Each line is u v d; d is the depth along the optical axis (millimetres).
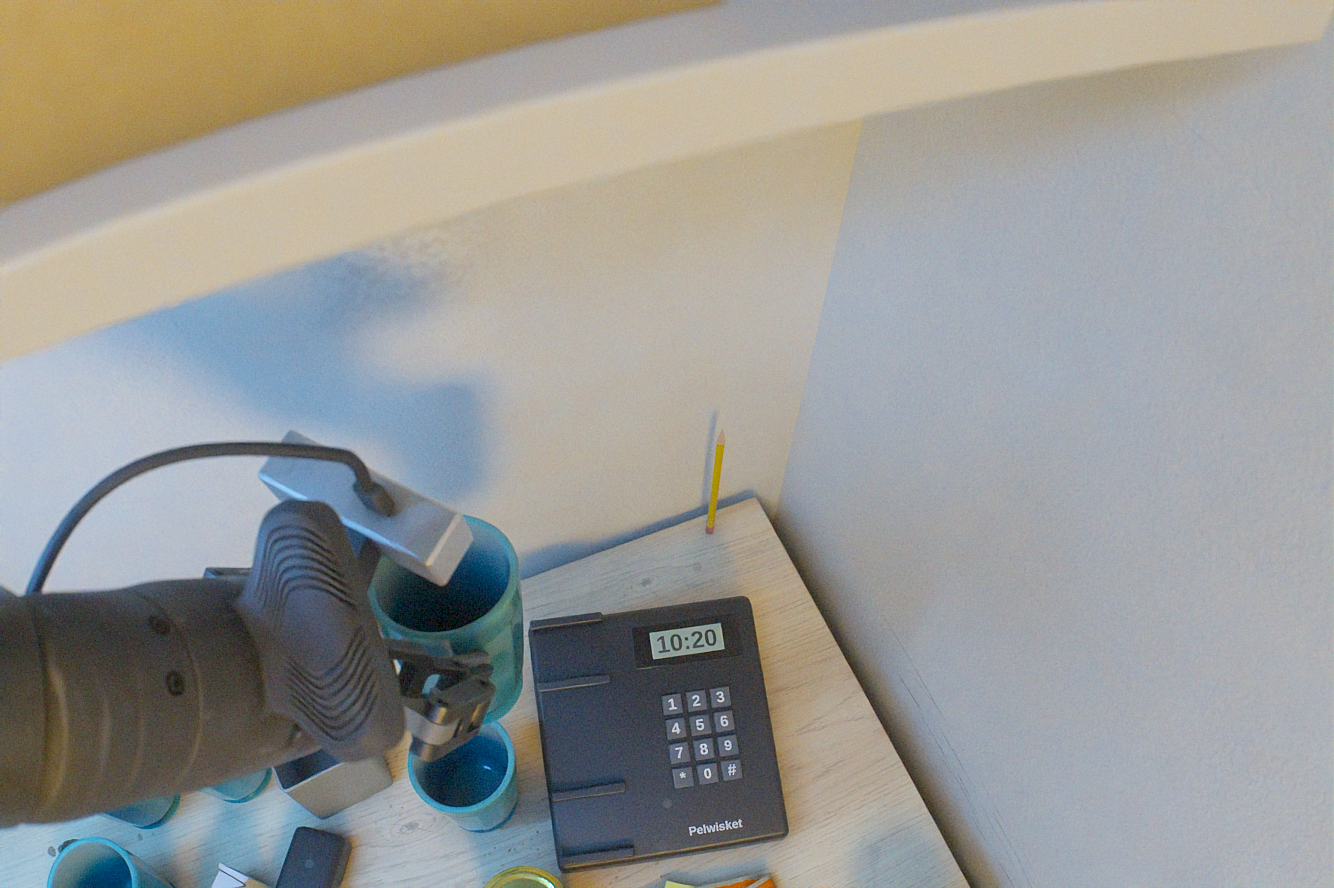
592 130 171
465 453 742
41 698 225
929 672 809
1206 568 455
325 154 153
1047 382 537
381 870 750
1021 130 484
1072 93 438
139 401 558
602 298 666
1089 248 467
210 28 140
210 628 296
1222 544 439
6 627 226
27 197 147
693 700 787
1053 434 547
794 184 652
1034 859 722
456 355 651
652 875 759
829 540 930
